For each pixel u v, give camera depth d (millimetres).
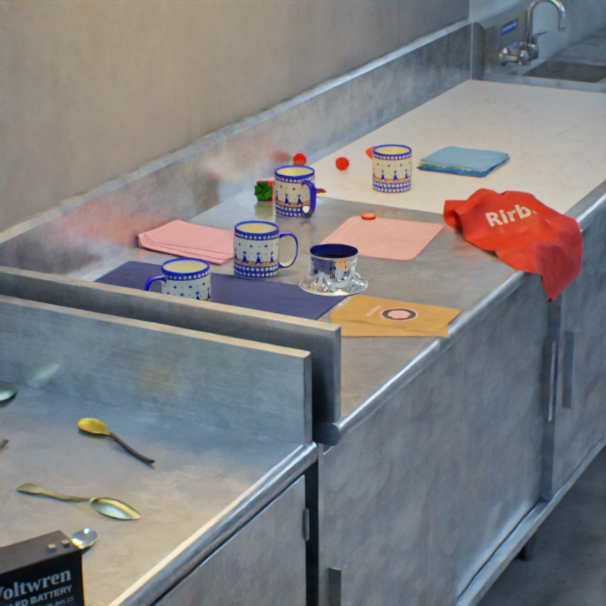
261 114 3967
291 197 3716
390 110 4615
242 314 2718
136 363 2767
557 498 4052
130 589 2249
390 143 4313
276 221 3709
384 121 4534
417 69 4737
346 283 3268
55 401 2835
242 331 2729
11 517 2444
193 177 3710
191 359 2712
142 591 2256
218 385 2705
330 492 2823
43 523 2425
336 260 3248
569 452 4088
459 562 3556
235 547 2521
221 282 3331
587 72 5440
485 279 3341
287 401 2652
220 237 3572
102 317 2778
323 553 2833
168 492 2514
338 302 3223
